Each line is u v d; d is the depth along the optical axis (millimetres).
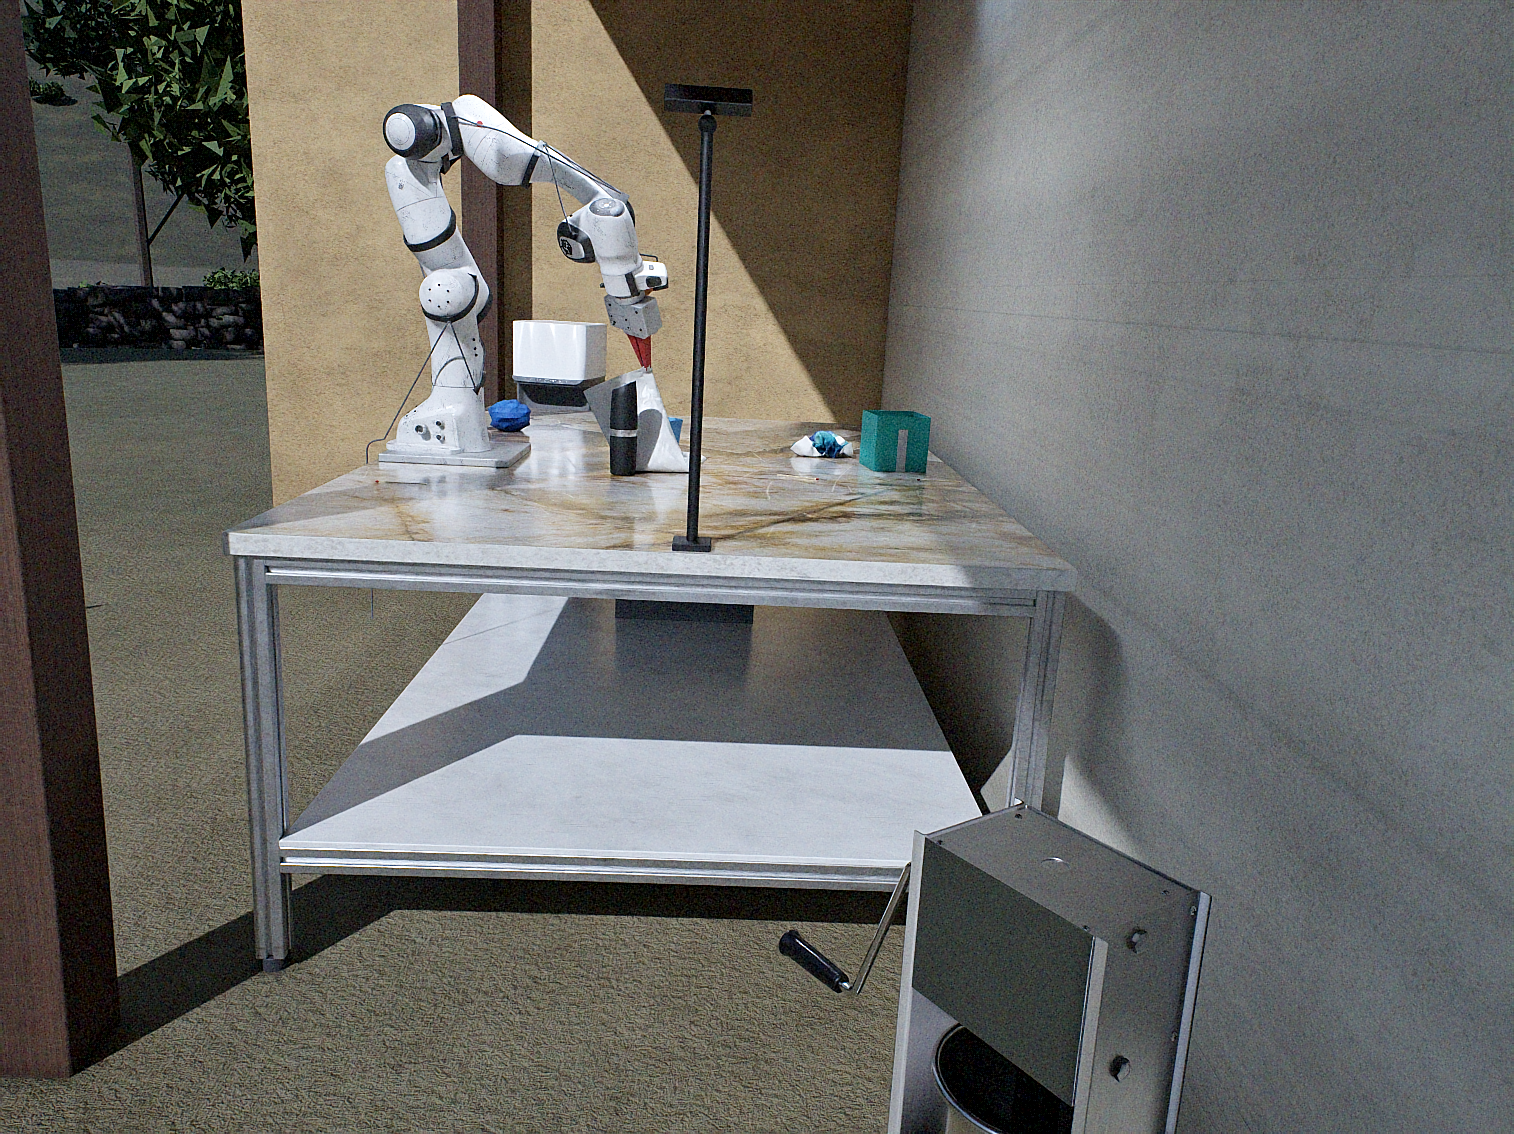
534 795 2015
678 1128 1570
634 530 1845
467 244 4151
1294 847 1170
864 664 2828
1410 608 993
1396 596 1014
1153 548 1579
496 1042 1726
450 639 2853
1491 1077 875
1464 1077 905
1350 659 1082
